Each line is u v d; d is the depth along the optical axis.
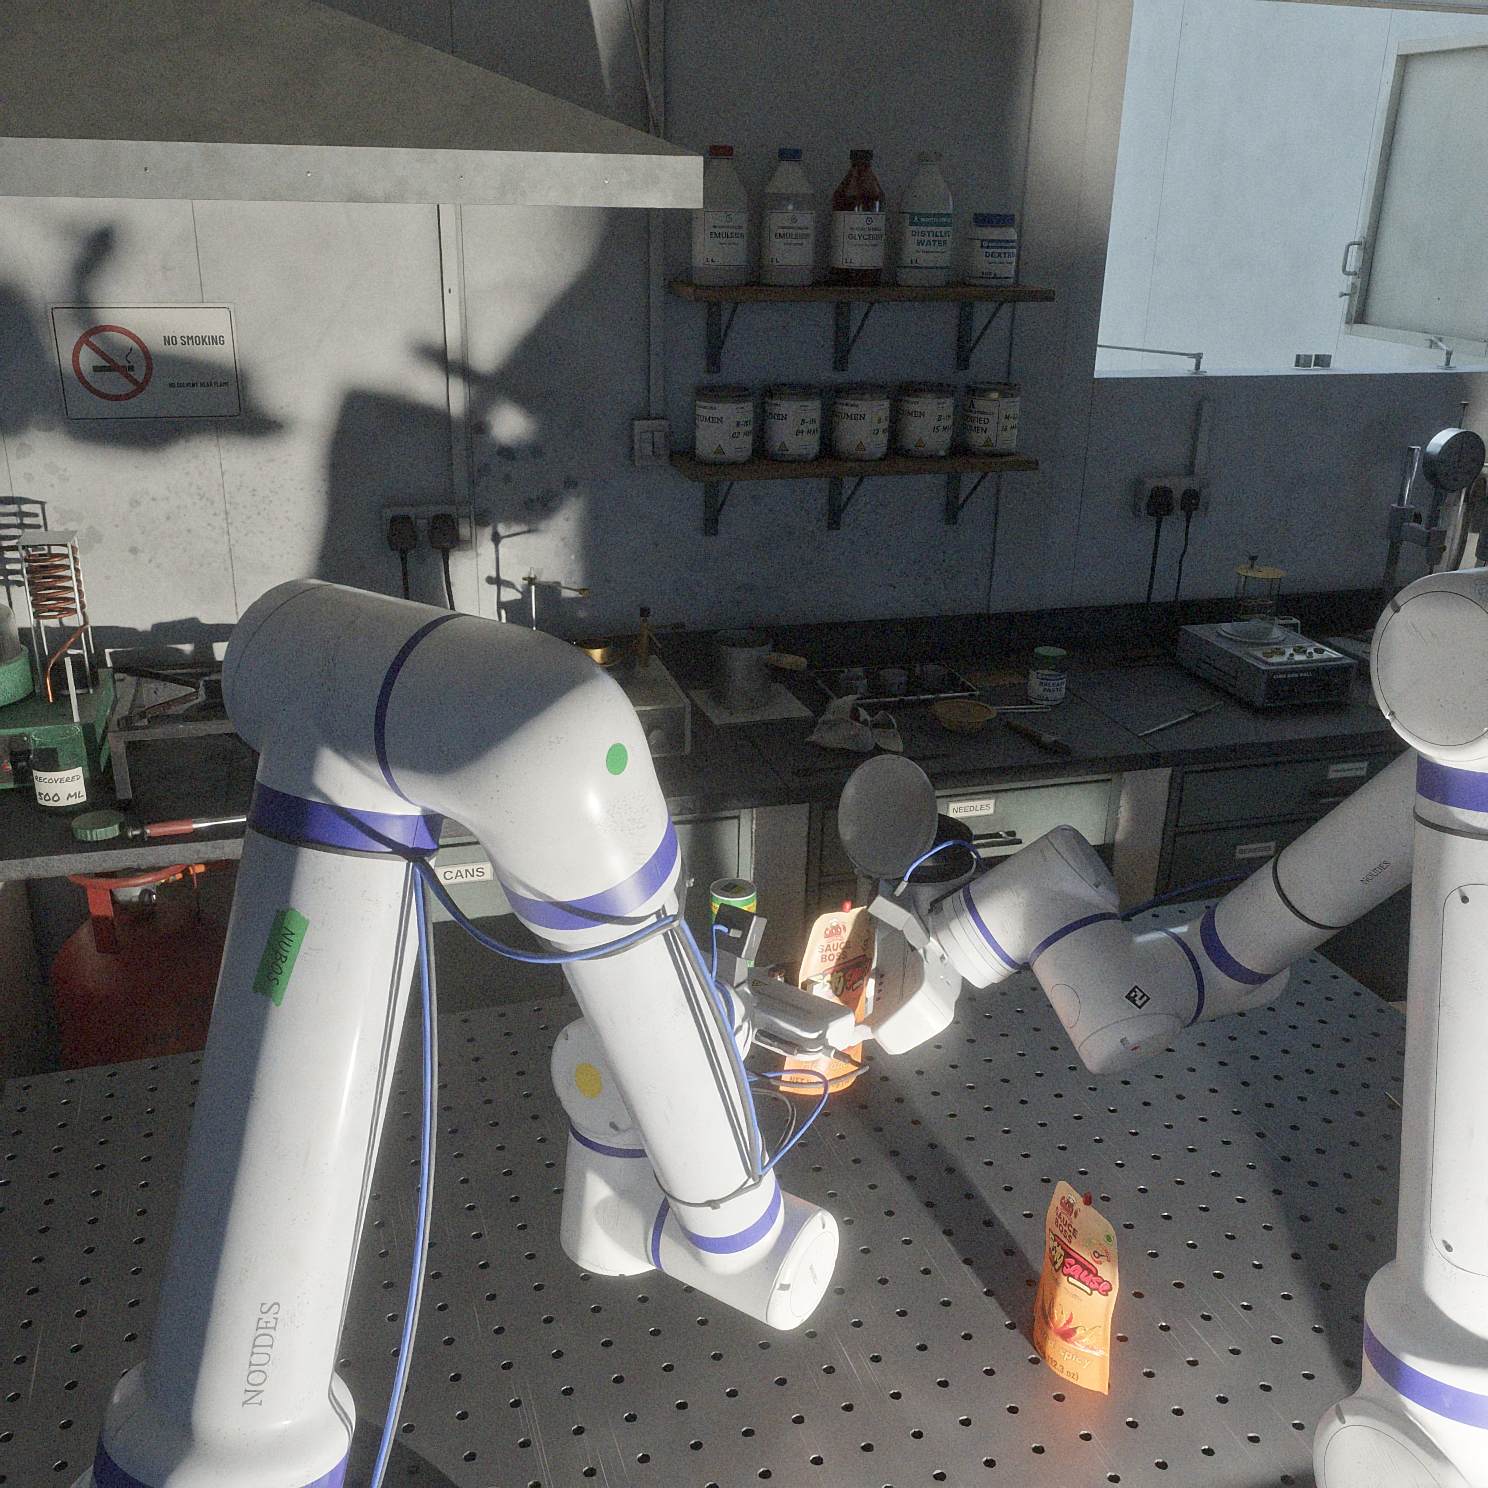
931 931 1.537
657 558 2.898
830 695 2.829
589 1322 1.503
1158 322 5.569
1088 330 2.984
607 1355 1.462
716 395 2.651
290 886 0.854
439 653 0.810
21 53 1.858
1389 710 0.943
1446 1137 0.970
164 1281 0.900
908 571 3.064
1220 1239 1.644
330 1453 0.912
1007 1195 1.707
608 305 2.696
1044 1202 1.697
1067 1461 1.352
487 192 1.974
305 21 1.986
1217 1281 1.580
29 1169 1.713
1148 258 5.599
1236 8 4.958
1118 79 2.814
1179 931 1.414
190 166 1.864
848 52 2.656
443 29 2.458
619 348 2.730
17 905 2.679
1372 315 3.910
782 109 2.659
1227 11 5.007
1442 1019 0.959
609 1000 0.924
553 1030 2.017
